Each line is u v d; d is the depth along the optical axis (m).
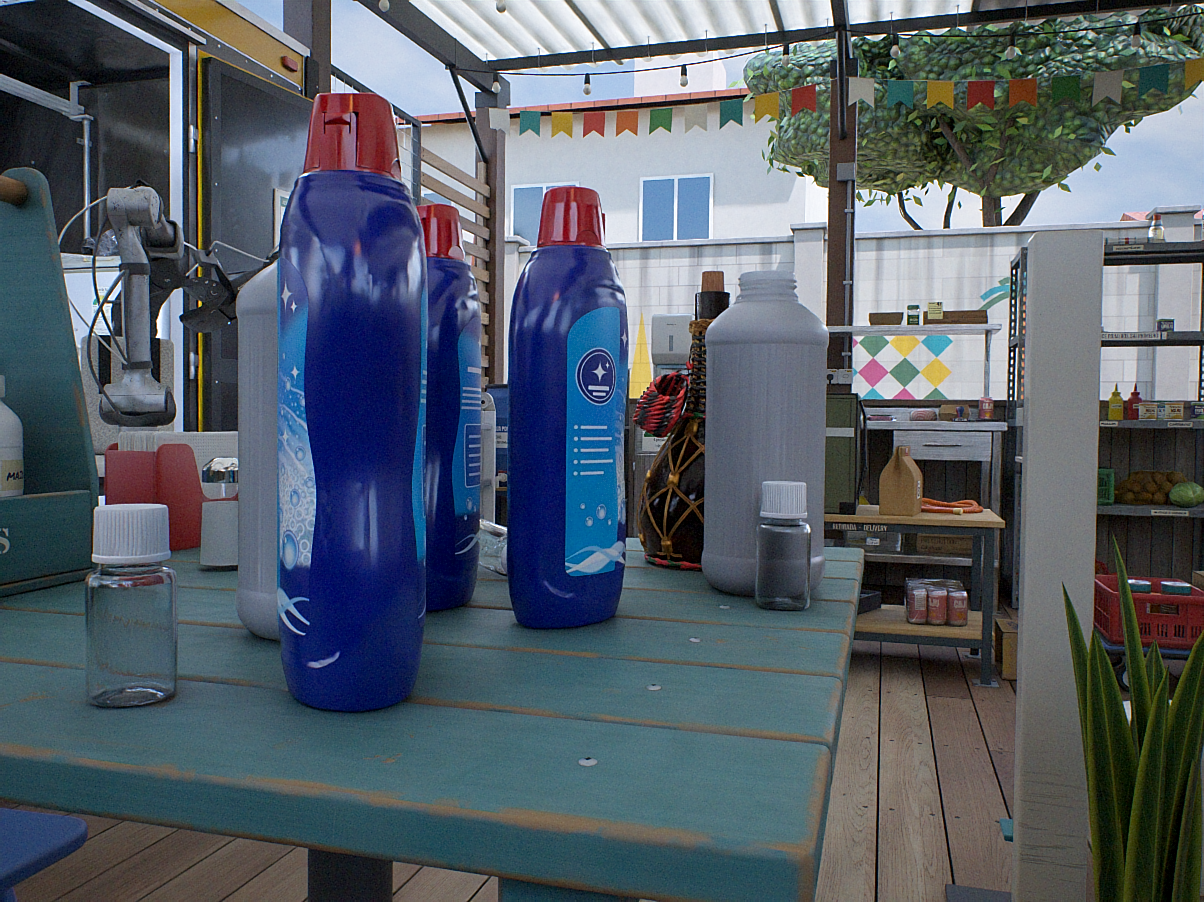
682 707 0.404
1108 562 4.901
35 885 1.780
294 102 3.579
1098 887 1.264
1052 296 1.490
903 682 3.259
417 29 4.841
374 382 0.383
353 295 0.376
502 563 0.721
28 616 0.573
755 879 0.273
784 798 0.307
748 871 0.274
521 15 5.121
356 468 0.385
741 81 11.504
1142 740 1.262
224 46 3.400
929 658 3.599
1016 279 4.930
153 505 0.412
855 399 3.332
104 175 4.122
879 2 4.941
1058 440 1.493
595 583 0.559
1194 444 4.778
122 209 1.714
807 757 0.345
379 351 0.381
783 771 0.331
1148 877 1.194
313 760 0.336
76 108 4.083
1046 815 1.513
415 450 0.404
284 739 0.358
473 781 0.318
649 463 5.069
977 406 5.052
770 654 0.499
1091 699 1.234
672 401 0.780
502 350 5.891
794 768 0.334
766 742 0.361
